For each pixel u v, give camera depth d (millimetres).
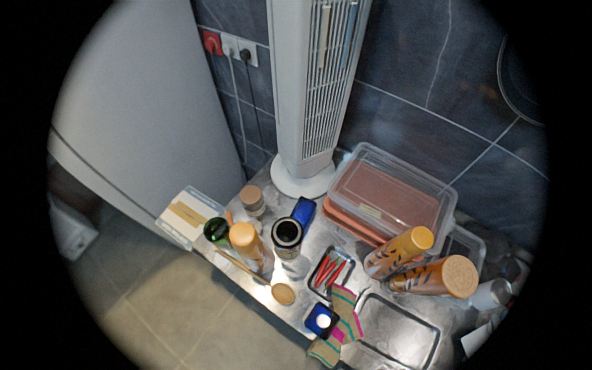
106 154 702
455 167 606
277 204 755
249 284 616
